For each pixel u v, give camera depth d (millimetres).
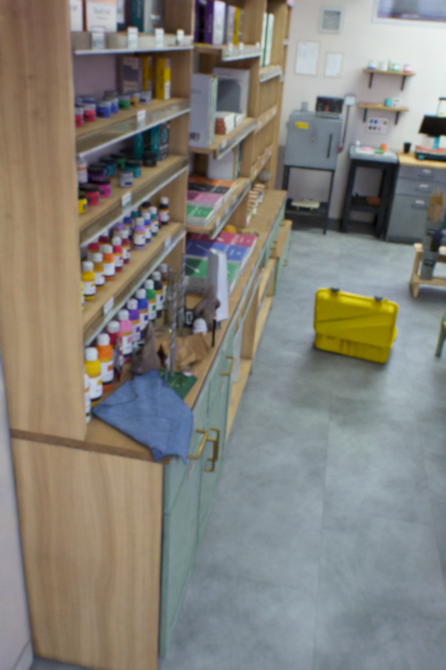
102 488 1587
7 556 1660
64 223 1291
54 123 1204
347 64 6200
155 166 1959
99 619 1808
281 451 2975
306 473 2839
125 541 1654
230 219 3248
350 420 3259
